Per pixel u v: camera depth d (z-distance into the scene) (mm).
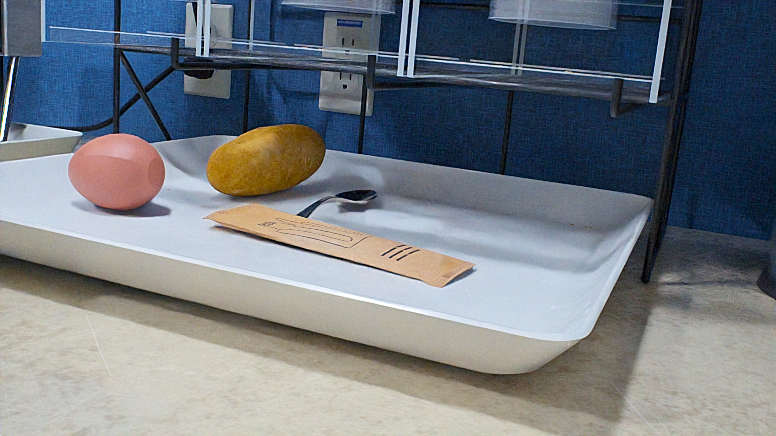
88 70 1042
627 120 785
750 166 748
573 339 324
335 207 675
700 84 752
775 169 740
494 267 529
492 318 427
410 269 491
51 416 304
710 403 368
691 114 760
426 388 360
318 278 471
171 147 771
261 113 949
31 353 359
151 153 581
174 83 991
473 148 853
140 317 416
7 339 372
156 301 442
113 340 383
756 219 754
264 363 372
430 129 869
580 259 570
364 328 369
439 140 867
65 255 436
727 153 754
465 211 705
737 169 753
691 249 685
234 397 334
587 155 807
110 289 455
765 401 376
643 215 599
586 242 625
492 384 370
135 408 317
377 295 449
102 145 572
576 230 666
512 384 372
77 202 612
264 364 371
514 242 604
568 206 705
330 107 906
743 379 401
